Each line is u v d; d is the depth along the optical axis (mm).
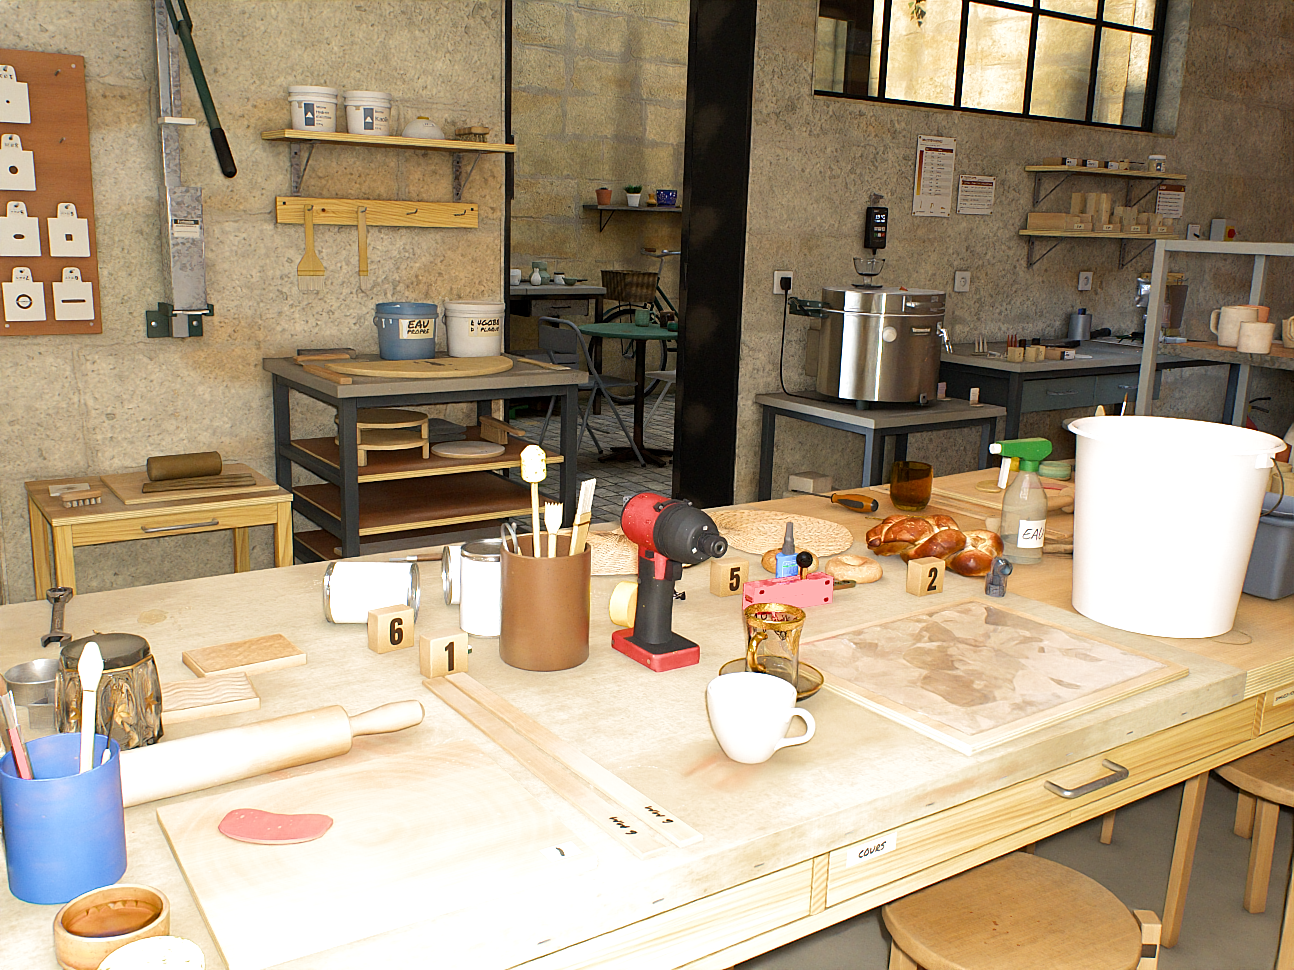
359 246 3326
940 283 4761
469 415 3690
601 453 6757
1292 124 5960
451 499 3300
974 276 4864
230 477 3023
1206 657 1541
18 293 2897
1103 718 1338
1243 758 2000
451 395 3024
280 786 1096
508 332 3706
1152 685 1426
